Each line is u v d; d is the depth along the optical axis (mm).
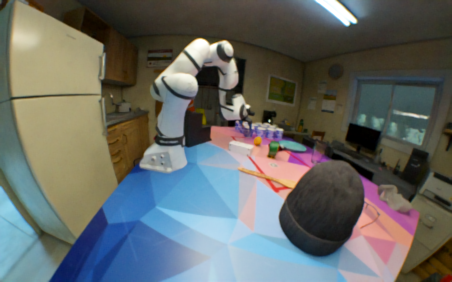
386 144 802
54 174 376
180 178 445
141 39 1692
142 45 1740
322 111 1963
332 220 149
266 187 425
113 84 1662
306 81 2306
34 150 263
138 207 282
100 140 832
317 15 792
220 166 562
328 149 823
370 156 1036
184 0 934
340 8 504
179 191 376
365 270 86
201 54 452
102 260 125
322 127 1984
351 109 1371
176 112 432
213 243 219
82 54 479
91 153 719
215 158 639
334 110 1685
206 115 3739
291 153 785
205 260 180
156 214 274
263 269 160
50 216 348
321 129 2010
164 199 332
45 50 225
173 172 478
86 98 623
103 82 1364
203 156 650
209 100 4195
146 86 2024
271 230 250
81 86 552
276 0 794
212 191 393
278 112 2582
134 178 400
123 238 187
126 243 178
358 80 1208
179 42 1846
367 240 145
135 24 1276
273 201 353
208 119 3796
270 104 2494
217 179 462
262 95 2406
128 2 790
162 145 464
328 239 152
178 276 143
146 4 904
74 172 534
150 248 184
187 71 454
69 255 99
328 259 146
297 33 1290
